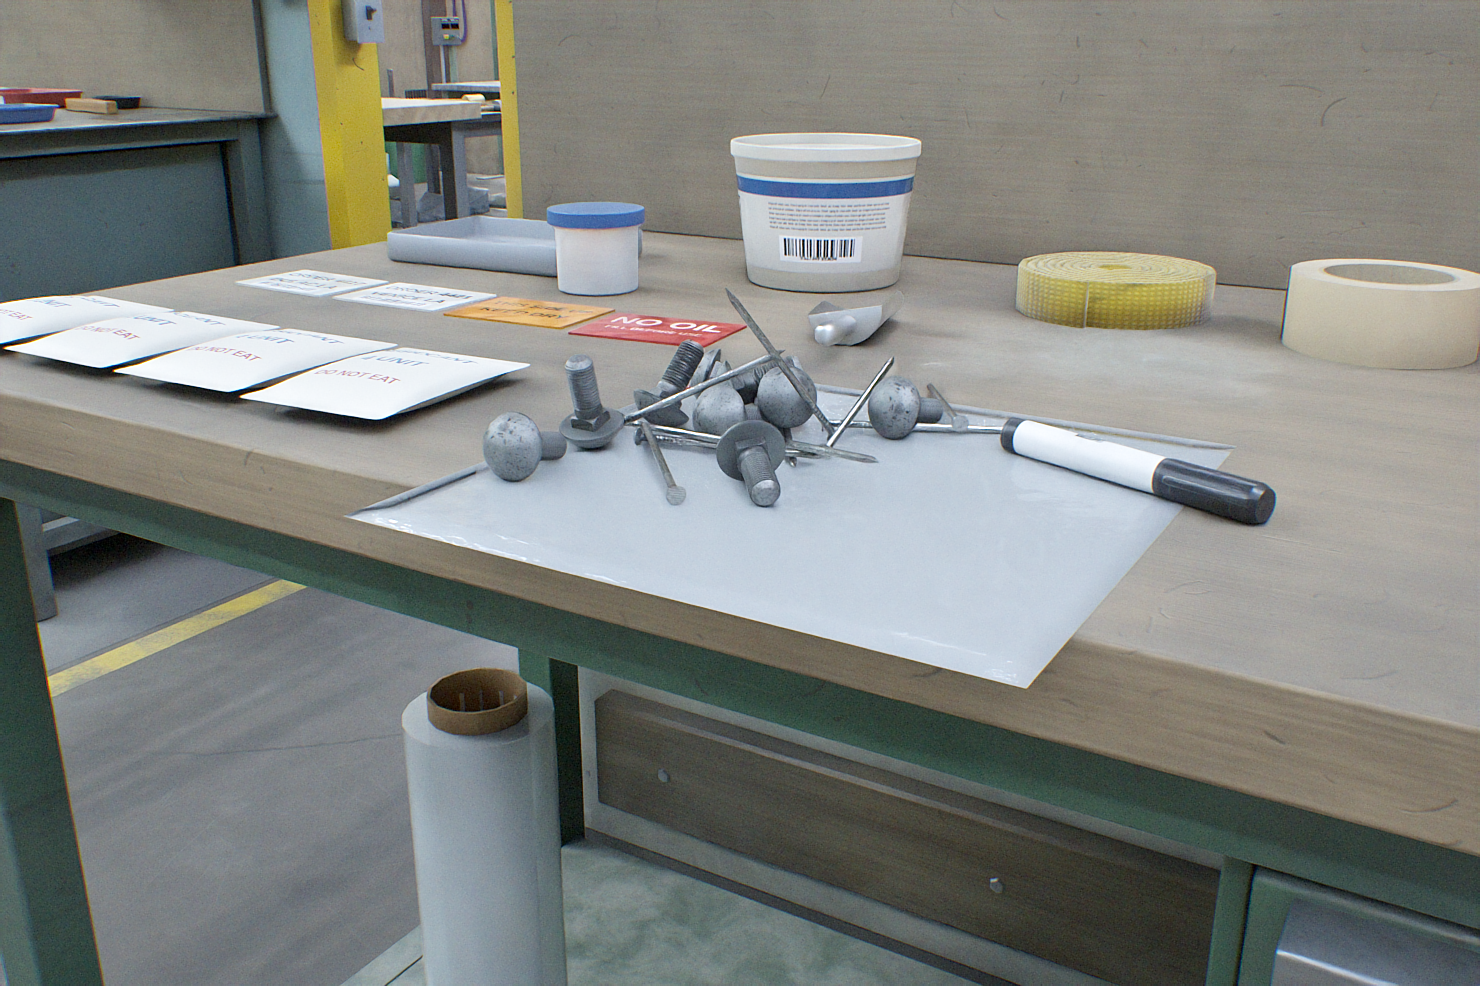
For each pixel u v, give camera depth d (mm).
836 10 1182
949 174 1170
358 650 2489
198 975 1637
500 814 1075
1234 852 493
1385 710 411
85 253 2611
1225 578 504
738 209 1289
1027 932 1330
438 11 10335
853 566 513
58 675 2389
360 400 689
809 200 1009
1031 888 1313
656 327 914
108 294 1029
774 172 1012
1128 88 1073
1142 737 455
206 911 1755
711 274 1119
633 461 637
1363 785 420
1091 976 1350
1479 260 980
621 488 599
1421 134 977
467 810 1069
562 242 1021
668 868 1618
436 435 677
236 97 2868
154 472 705
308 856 1872
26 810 980
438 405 730
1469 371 809
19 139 2416
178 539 779
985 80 1131
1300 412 721
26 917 996
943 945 1436
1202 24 1032
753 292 1044
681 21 1265
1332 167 1013
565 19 1331
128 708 2276
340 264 1161
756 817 1472
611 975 1369
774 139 1119
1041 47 1100
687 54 1271
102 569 2857
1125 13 1059
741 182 1049
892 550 529
